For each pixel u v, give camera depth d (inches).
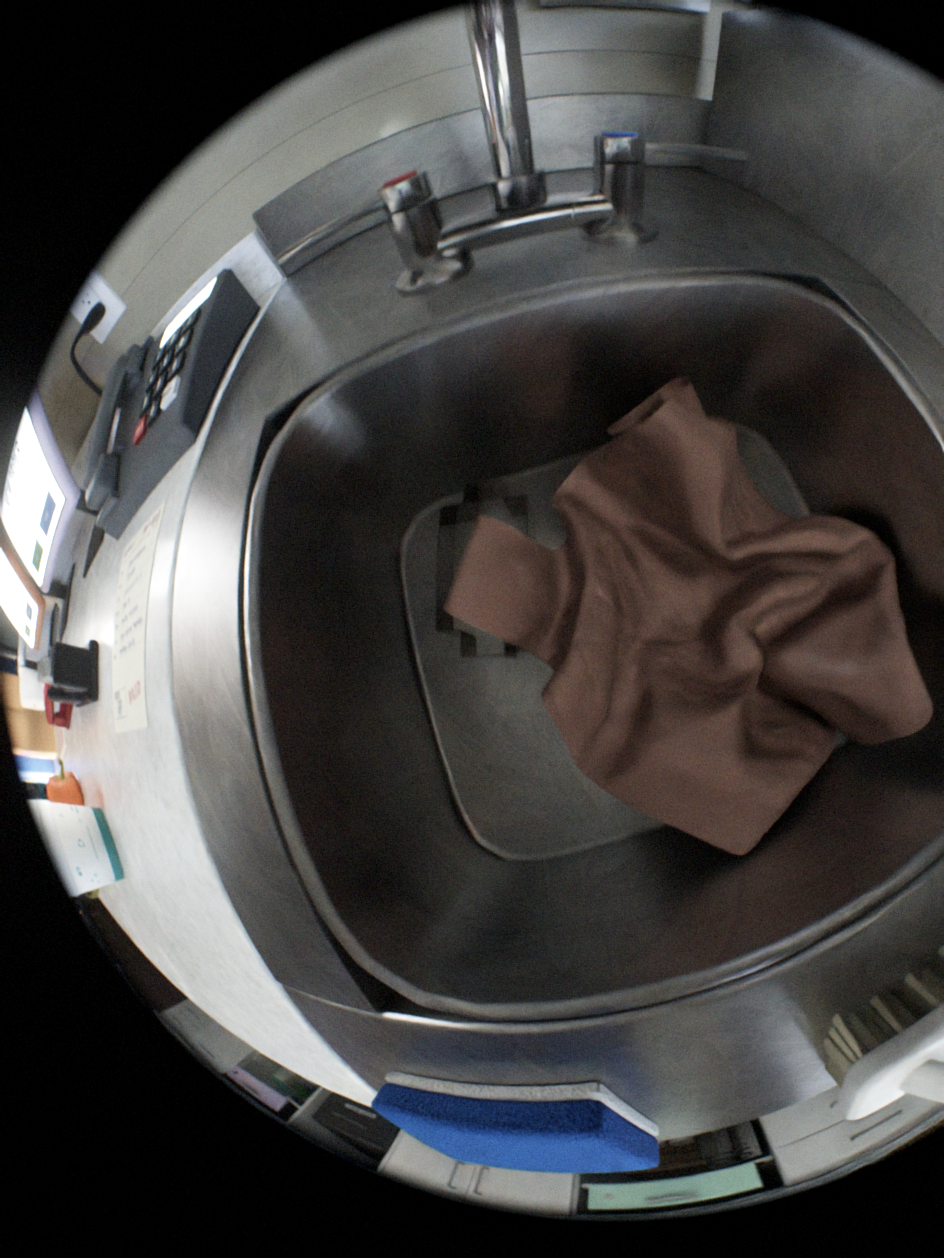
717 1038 2.36
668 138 6.32
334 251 6.74
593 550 7.48
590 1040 2.40
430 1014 2.55
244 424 4.56
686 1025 2.47
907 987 2.19
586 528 7.79
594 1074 2.16
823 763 6.89
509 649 8.10
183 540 3.99
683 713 6.19
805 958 2.71
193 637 3.56
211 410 4.91
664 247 5.39
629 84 3.62
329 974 2.40
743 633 7.13
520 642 7.61
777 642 7.65
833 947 2.70
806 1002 2.45
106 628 3.52
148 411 3.51
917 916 2.67
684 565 9.00
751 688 6.33
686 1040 2.38
